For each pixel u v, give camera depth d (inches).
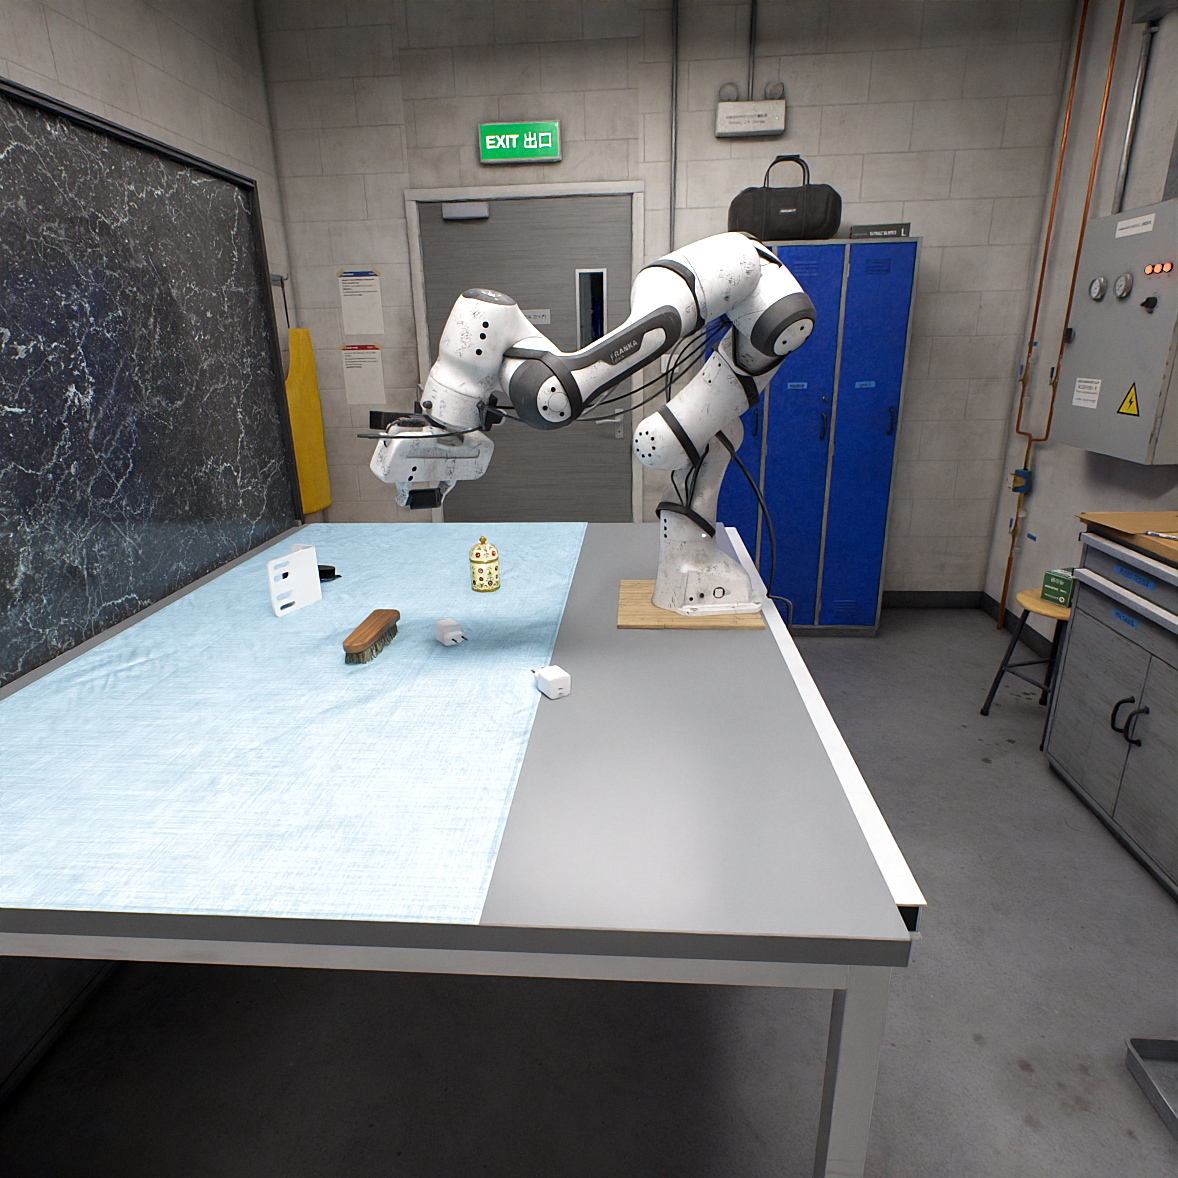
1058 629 111.61
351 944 28.88
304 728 42.62
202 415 71.14
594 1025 64.62
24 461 50.50
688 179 137.98
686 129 135.46
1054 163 131.48
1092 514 88.96
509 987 68.60
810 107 132.85
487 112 137.15
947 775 99.82
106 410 58.28
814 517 138.16
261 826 34.02
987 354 143.31
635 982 68.84
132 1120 57.51
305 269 148.40
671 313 39.85
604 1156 54.26
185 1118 57.57
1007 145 132.28
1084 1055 61.02
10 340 49.35
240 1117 57.56
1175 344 91.31
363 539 83.38
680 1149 54.62
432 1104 58.23
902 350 127.90
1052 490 131.48
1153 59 105.88
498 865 31.24
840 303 126.44
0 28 81.86
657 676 48.31
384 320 150.28
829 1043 30.96
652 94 134.16
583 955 28.76
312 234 146.23
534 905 28.99
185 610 62.13
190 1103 58.71
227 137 126.19
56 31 89.61
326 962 29.78
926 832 88.57
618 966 28.81
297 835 33.35
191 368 69.36
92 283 56.75
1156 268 93.12
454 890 29.80
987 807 92.96
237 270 77.28
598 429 153.79
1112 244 102.87
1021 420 142.49
